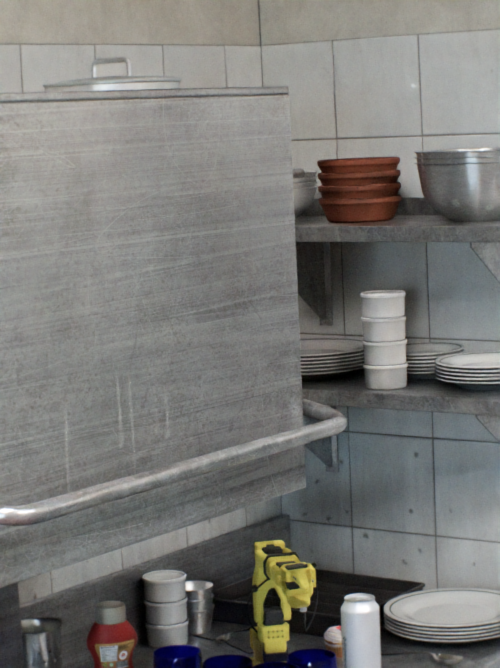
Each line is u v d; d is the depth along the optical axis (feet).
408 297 12.002
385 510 12.311
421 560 12.187
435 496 12.062
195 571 11.902
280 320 8.696
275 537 12.625
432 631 10.983
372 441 12.308
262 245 8.558
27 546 7.316
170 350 8.025
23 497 7.289
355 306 12.259
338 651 10.932
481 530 11.880
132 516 7.848
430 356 11.435
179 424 8.093
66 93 7.421
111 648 10.102
